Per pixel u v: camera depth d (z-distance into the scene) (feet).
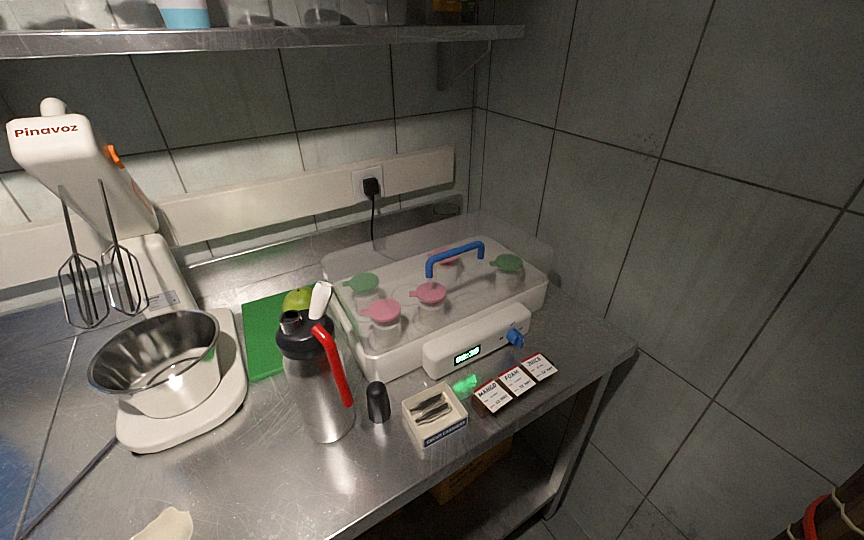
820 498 1.605
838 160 1.512
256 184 2.619
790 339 1.837
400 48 2.794
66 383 2.178
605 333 2.491
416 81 2.984
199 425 1.845
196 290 2.790
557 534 3.911
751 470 2.199
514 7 2.693
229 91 2.362
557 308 2.710
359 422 1.953
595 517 3.691
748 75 1.677
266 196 2.672
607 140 2.370
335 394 1.690
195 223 2.510
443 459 1.785
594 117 2.401
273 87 2.479
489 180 3.556
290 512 1.597
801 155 1.604
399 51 2.800
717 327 2.124
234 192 2.546
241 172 2.627
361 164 2.967
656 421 2.694
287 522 1.566
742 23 1.642
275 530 1.541
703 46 1.790
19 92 1.897
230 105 2.401
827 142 1.524
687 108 1.927
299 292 2.411
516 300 2.438
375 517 1.628
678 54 1.890
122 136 2.193
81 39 1.403
